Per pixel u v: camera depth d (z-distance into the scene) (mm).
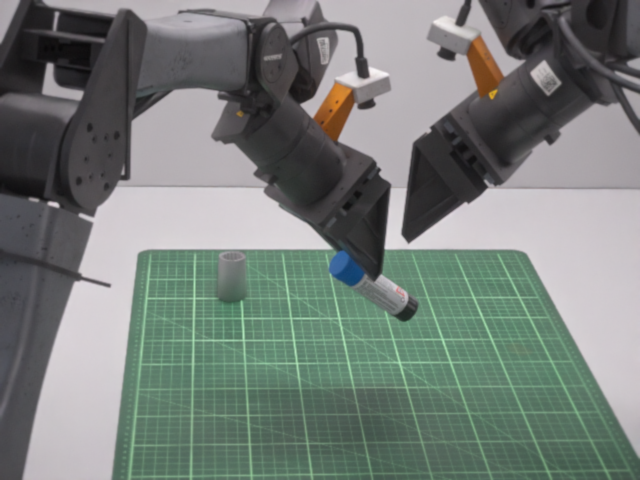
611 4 1022
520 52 1137
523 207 1757
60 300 846
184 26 963
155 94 1102
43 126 825
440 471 1161
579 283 1541
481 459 1181
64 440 1193
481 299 1486
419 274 1543
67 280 850
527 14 1108
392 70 1749
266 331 1397
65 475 1141
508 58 1754
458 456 1185
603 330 1431
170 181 1782
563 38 1078
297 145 1129
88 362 1328
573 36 1043
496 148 1127
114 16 852
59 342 1365
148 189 1773
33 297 824
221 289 1457
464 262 1578
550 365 1348
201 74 965
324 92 1753
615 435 1226
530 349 1379
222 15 1024
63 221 833
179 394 1270
